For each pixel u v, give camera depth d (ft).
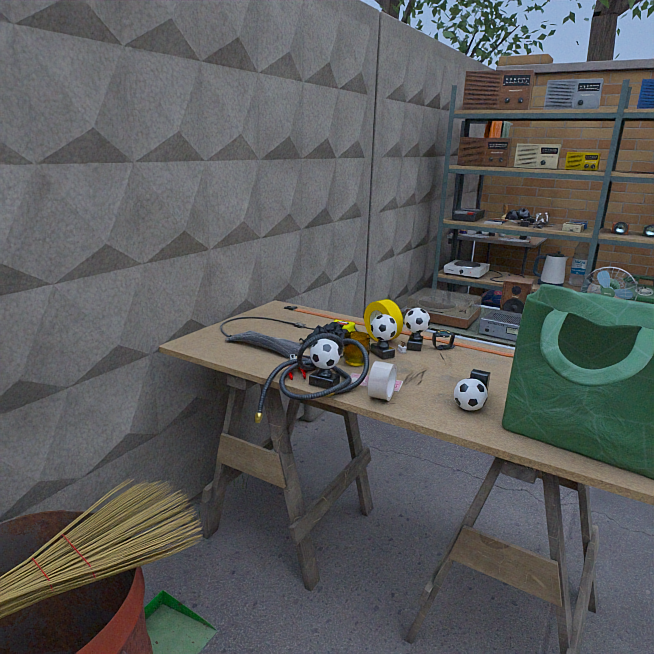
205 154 5.687
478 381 4.107
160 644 4.868
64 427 4.798
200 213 5.744
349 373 4.792
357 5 7.732
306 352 5.248
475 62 12.826
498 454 3.658
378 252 10.032
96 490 5.296
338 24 7.356
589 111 9.105
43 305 4.398
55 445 4.720
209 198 5.862
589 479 3.370
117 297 5.009
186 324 5.818
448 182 12.784
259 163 6.499
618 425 3.397
